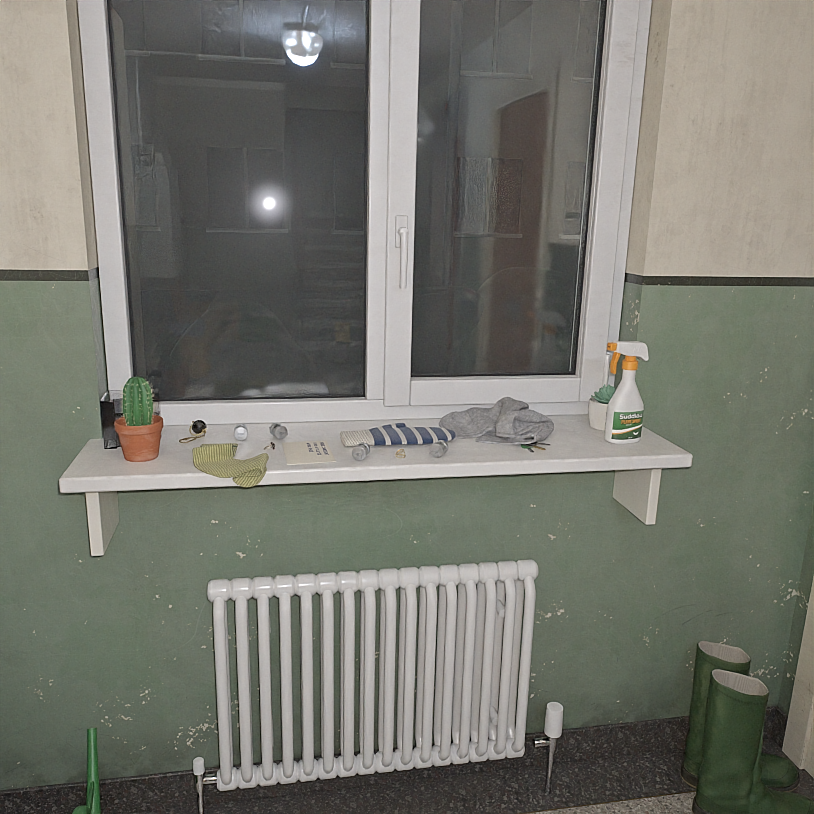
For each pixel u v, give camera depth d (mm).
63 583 1624
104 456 1448
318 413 1717
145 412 1410
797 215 1719
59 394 1521
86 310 1489
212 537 1659
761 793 1766
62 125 1397
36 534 1586
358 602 1768
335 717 1837
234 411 1680
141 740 1756
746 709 1698
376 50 1541
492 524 1780
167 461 1429
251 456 1470
